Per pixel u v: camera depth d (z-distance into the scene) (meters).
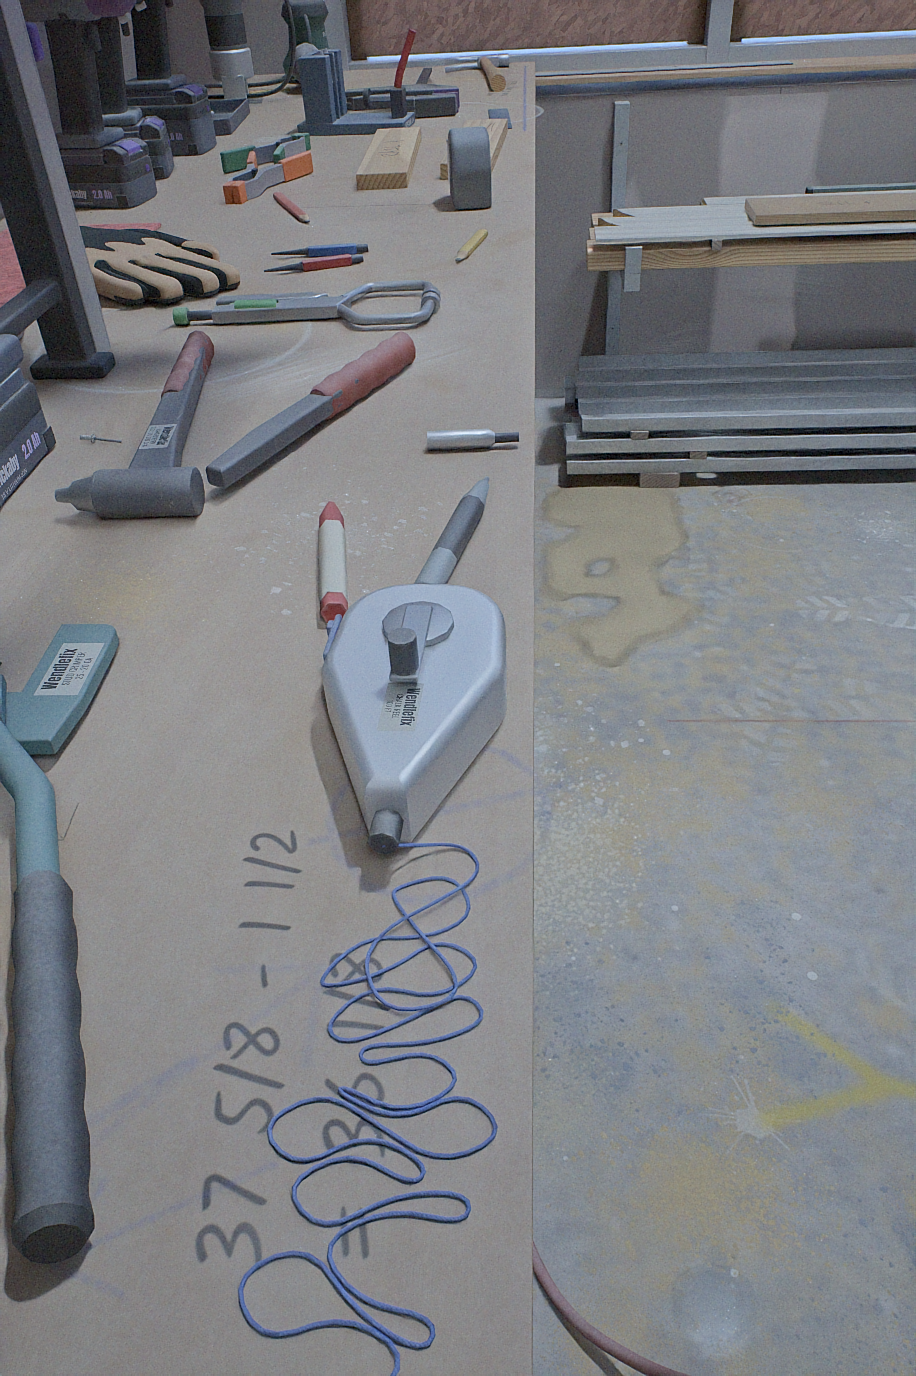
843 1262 0.998
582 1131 1.116
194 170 1.406
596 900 1.368
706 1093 1.144
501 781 0.414
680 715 1.662
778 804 1.493
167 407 0.684
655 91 2.264
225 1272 0.271
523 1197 0.282
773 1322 0.960
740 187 2.360
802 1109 1.123
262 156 1.407
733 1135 1.104
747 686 1.713
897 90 2.222
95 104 1.209
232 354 0.823
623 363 2.492
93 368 0.788
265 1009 0.334
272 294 0.903
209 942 0.357
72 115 1.209
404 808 0.373
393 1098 0.308
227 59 1.776
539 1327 0.966
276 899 0.371
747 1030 1.204
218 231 1.136
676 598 1.930
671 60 2.302
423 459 0.654
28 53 0.702
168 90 1.447
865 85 2.220
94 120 1.214
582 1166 1.086
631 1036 1.205
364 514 0.599
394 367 0.756
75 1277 0.271
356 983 0.341
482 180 1.138
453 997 0.333
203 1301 0.265
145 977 0.347
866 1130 1.102
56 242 0.742
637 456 2.331
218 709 0.460
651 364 2.489
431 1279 0.267
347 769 0.414
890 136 2.278
